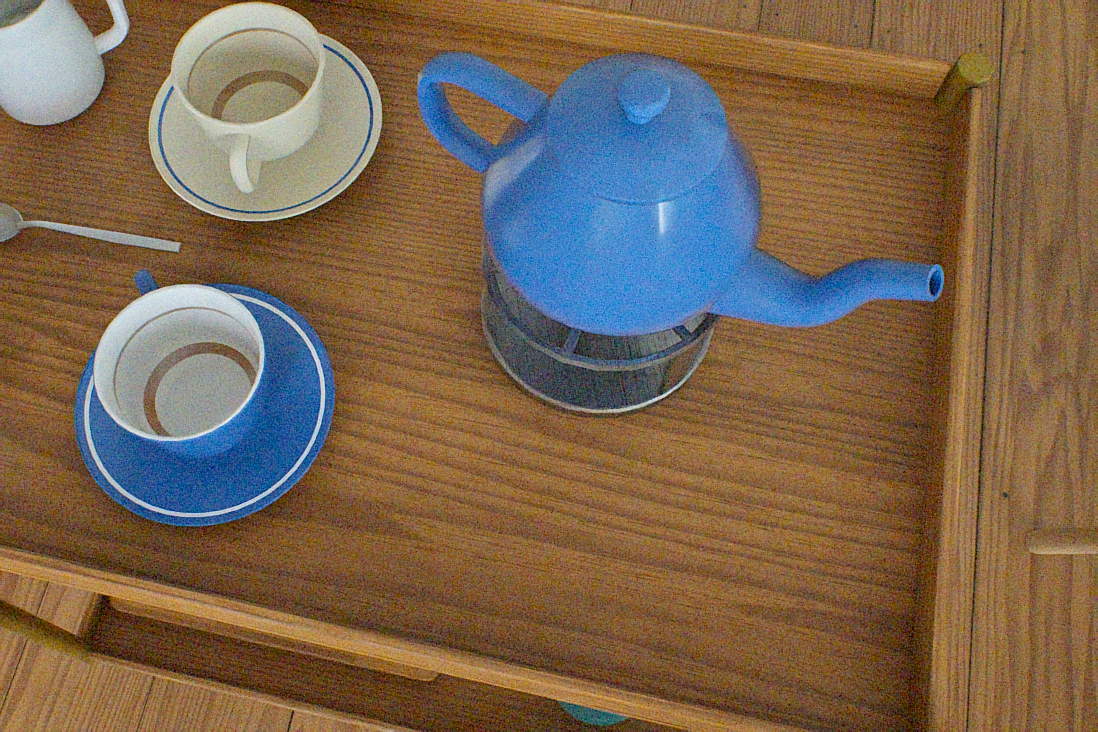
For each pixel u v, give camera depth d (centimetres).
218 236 65.4
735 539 57.2
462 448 59.7
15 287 64.6
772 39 65.7
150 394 59.3
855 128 66.5
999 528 126.3
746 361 61.0
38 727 122.0
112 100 69.5
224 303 56.5
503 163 49.3
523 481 58.8
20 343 63.2
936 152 65.7
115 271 64.8
